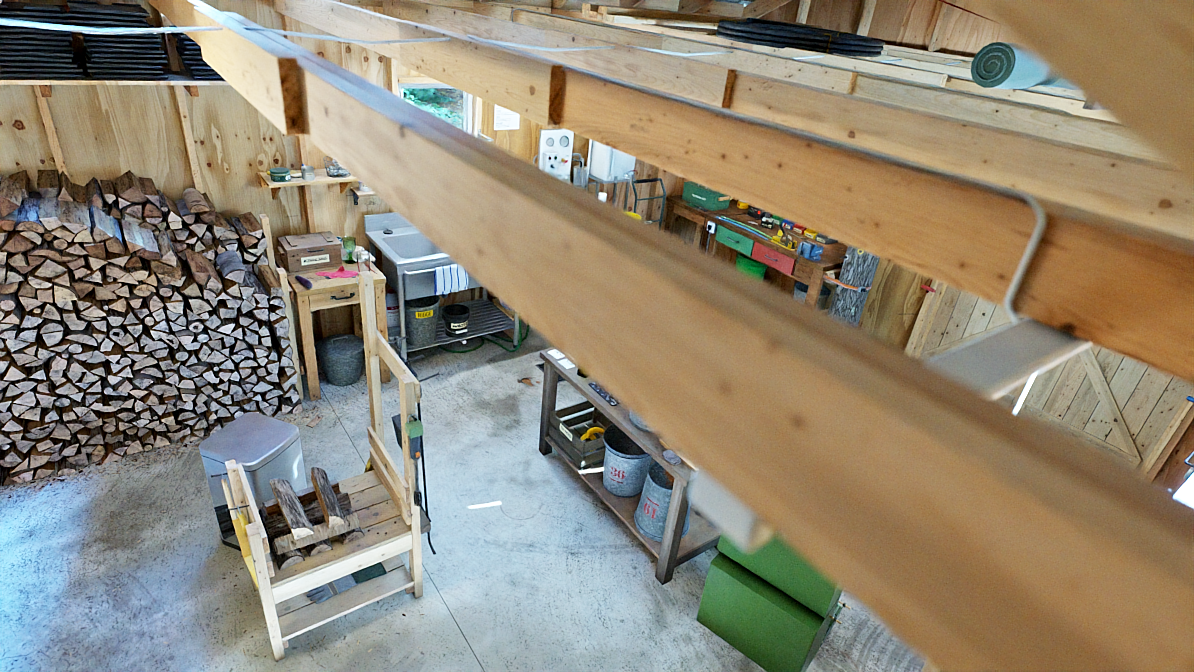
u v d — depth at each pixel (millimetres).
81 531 3222
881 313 5463
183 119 3756
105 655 2686
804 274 5161
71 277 3239
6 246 2970
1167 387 4010
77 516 3301
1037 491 325
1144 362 785
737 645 2992
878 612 414
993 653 357
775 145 1154
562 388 4770
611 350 598
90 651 2695
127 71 3264
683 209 6124
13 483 3441
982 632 359
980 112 2012
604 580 3277
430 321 4648
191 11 2293
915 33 4771
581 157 5607
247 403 3996
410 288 4435
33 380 3272
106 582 2985
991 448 354
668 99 1359
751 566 2840
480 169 743
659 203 6392
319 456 3870
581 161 5347
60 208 3186
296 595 2893
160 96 3717
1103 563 303
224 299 3727
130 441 3672
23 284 3086
